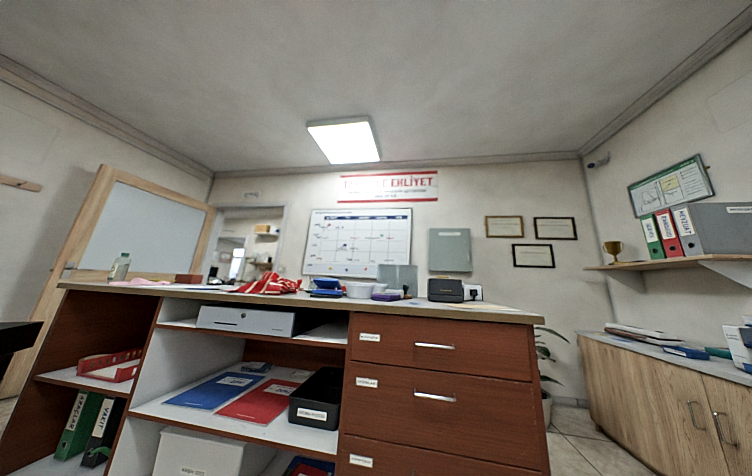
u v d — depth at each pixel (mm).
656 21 1099
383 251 2259
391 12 1116
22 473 836
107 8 1160
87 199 1730
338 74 1465
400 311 665
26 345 844
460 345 621
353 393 638
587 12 1078
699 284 1237
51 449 927
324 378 1026
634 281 1566
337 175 2641
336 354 1184
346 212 2465
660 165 1448
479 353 607
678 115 1352
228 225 5026
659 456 1005
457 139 2051
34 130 1604
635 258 1603
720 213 1035
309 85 1559
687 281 1292
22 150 1557
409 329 657
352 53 1326
